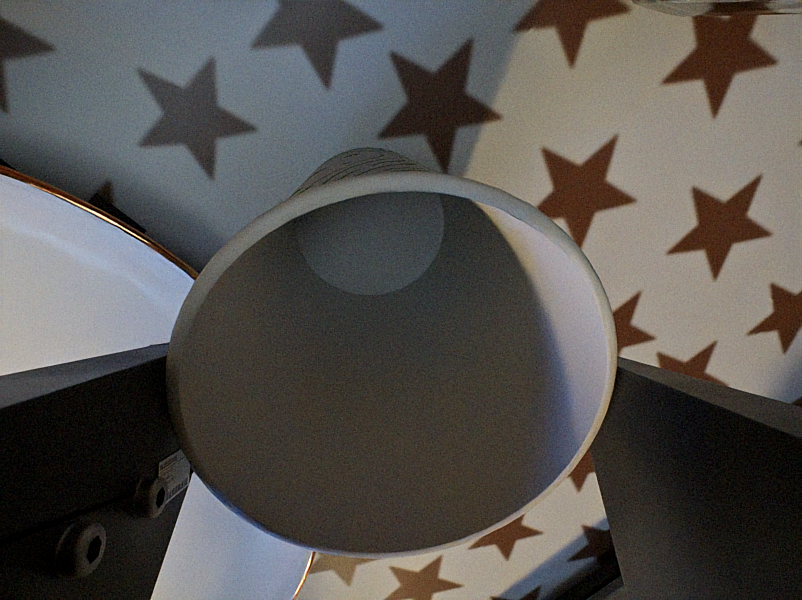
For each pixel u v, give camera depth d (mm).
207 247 190
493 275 149
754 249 219
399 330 178
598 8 174
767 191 209
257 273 135
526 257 119
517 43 175
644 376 90
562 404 112
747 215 212
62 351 193
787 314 235
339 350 165
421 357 163
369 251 192
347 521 114
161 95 169
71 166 174
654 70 185
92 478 70
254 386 123
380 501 121
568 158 194
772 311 233
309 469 121
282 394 132
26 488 58
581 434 105
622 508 96
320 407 139
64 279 182
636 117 190
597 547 283
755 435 62
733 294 227
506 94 182
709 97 191
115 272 182
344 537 111
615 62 182
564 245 86
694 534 73
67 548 64
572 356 110
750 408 69
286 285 164
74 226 168
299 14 164
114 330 192
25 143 170
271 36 166
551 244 89
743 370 245
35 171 173
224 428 106
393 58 173
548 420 115
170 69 166
